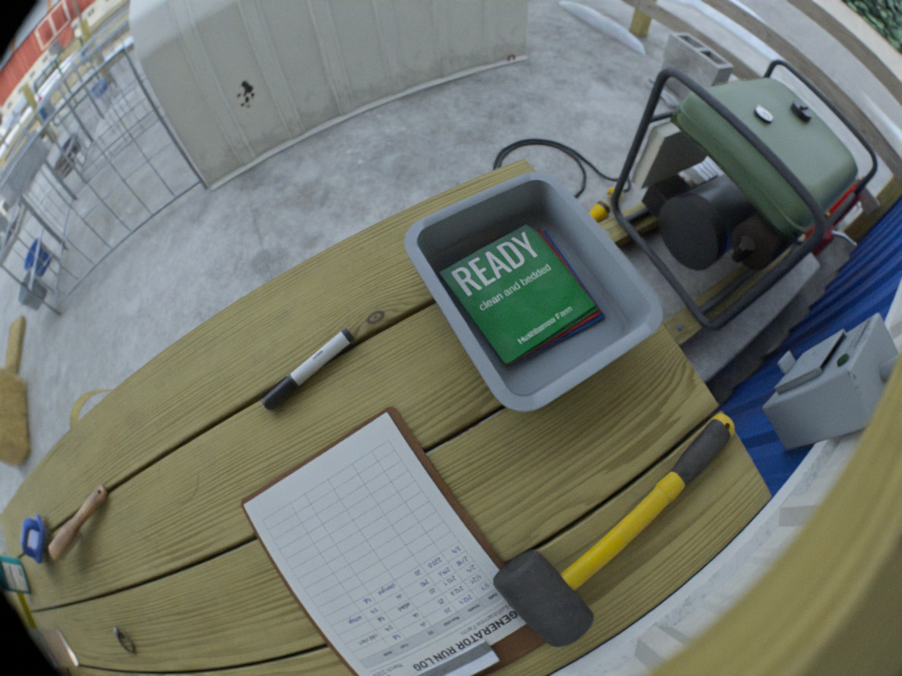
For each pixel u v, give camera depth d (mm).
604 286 483
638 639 307
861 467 58
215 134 1509
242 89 1416
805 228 741
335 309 475
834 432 373
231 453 400
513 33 1963
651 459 411
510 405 375
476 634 331
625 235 1306
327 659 309
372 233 519
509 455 414
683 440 436
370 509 383
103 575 290
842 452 358
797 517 319
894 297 556
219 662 280
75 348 1343
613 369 452
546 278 478
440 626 334
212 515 368
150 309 1444
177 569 334
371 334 469
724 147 823
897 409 59
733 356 1223
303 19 1306
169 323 1419
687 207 1044
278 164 1766
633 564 365
